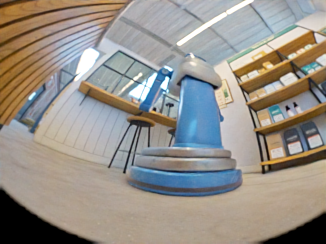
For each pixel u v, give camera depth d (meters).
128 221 0.064
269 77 1.345
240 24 2.730
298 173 0.298
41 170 0.152
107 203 0.121
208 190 0.275
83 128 1.124
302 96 1.001
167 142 1.783
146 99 1.157
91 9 0.284
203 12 2.604
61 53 0.362
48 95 4.698
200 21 2.779
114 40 3.108
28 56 0.184
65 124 0.994
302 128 0.679
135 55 2.606
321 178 0.116
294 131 0.722
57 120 0.948
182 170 0.373
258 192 0.211
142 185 0.316
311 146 0.502
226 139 1.428
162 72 1.211
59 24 0.212
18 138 0.352
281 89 1.013
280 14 2.150
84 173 0.349
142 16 2.762
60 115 1.008
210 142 0.581
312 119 0.770
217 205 0.161
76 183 0.186
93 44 0.641
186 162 0.400
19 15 0.068
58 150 0.746
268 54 1.418
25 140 0.428
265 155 0.911
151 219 0.084
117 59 4.107
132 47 3.651
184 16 2.728
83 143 1.006
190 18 2.795
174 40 3.429
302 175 0.239
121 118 1.566
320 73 0.751
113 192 0.212
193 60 1.107
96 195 0.150
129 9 2.562
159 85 1.189
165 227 0.058
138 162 0.475
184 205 0.174
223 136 1.496
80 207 0.065
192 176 0.330
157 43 3.541
